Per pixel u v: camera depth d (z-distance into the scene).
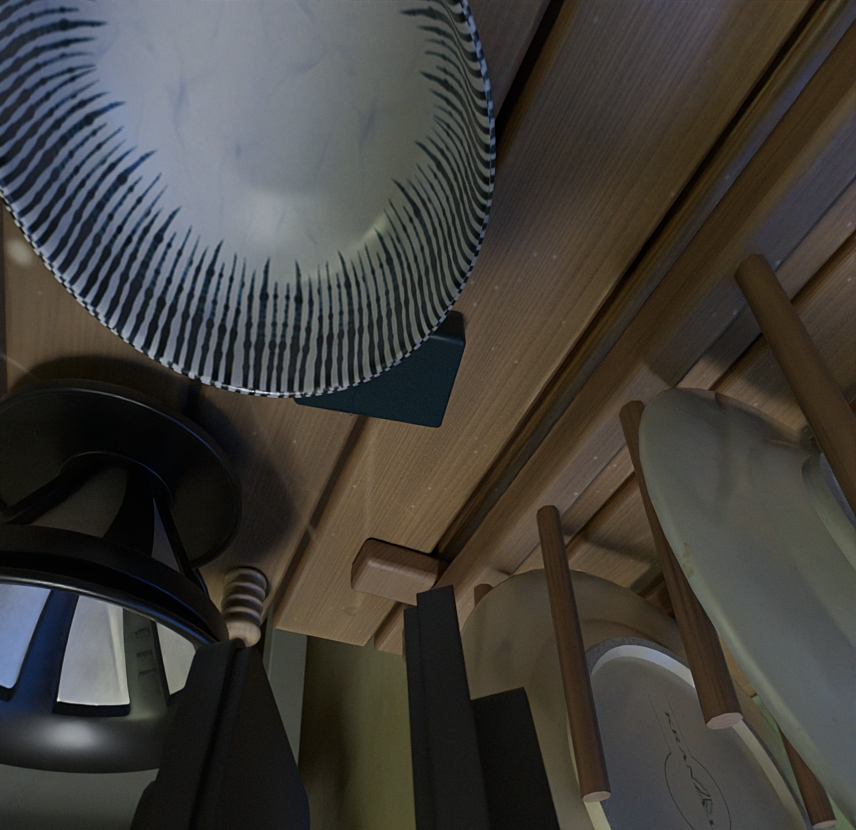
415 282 0.162
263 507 0.266
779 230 0.160
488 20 0.151
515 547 0.246
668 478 0.135
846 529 0.132
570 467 0.216
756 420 0.199
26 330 0.199
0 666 0.209
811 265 0.205
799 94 0.154
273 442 0.241
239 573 0.291
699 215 0.190
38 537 0.160
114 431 0.207
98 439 0.208
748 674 0.100
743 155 0.178
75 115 0.140
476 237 0.138
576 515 0.288
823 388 0.137
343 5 0.141
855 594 0.120
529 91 0.163
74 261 0.140
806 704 0.097
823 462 0.157
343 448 0.250
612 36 0.155
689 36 0.156
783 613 0.112
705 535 0.122
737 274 0.166
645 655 0.246
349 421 0.236
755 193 0.160
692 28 0.155
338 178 0.167
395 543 0.292
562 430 0.219
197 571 0.263
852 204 0.191
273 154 0.162
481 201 0.133
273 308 0.174
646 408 0.164
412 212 0.164
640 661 0.244
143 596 0.170
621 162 0.177
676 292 0.179
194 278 0.167
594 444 0.209
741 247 0.163
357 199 0.169
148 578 0.171
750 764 0.236
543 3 0.149
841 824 0.376
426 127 0.153
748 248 0.163
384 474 0.258
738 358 0.237
